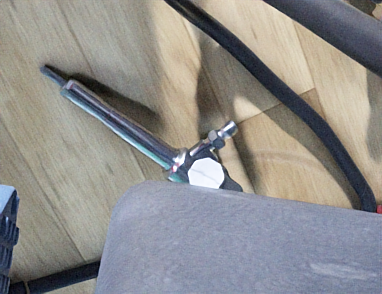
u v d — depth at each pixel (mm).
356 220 56
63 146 192
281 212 55
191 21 177
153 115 193
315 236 52
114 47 183
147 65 187
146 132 187
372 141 211
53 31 178
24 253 203
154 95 191
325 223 54
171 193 55
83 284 212
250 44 191
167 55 187
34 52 179
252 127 201
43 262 206
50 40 179
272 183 210
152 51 186
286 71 196
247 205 55
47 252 204
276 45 192
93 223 204
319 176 213
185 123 196
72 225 202
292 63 195
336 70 199
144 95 190
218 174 60
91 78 185
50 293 211
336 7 73
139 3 180
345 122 207
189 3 173
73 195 199
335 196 217
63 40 180
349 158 208
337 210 58
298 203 58
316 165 211
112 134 193
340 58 198
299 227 53
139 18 181
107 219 204
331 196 217
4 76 180
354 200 219
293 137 205
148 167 200
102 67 185
